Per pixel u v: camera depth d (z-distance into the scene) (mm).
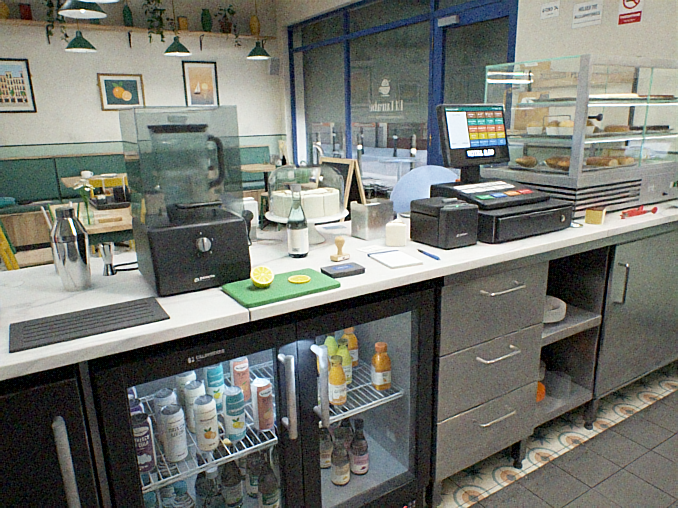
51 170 5762
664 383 2569
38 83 5581
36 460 1012
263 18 6727
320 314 1315
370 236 1768
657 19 2882
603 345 2073
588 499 1815
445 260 1508
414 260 1486
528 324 1767
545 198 1868
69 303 1220
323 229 1955
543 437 2165
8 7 5302
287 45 6826
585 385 2169
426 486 1745
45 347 985
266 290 1245
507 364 1753
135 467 1126
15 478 999
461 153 1869
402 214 2141
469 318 1596
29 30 5438
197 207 1218
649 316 2226
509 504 1800
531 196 1841
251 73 6802
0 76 5386
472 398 1691
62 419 1010
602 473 1943
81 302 1225
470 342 1624
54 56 5605
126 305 1179
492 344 1685
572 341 2190
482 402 1725
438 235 1634
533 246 1650
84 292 1296
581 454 2053
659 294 2230
